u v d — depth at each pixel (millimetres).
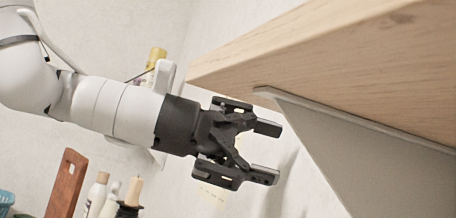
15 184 1572
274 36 188
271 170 526
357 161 293
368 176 295
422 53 138
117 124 527
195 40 1550
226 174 503
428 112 218
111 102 524
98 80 538
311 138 282
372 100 225
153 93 540
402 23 119
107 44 1676
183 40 1769
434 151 313
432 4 104
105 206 1400
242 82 276
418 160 309
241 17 1074
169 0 1753
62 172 1051
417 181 308
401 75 168
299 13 170
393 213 302
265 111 758
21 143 1580
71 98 567
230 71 251
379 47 143
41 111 554
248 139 795
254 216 678
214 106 601
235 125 589
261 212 659
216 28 1295
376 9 120
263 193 671
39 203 1597
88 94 523
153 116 523
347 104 254
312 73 203
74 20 1640
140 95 532
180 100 543
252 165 525
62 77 575
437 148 302
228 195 808
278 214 607
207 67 288
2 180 1559
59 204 980
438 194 314
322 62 180
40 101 518
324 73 197
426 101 197
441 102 191
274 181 533
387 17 118
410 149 306
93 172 1656
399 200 303
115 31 1686
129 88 540
